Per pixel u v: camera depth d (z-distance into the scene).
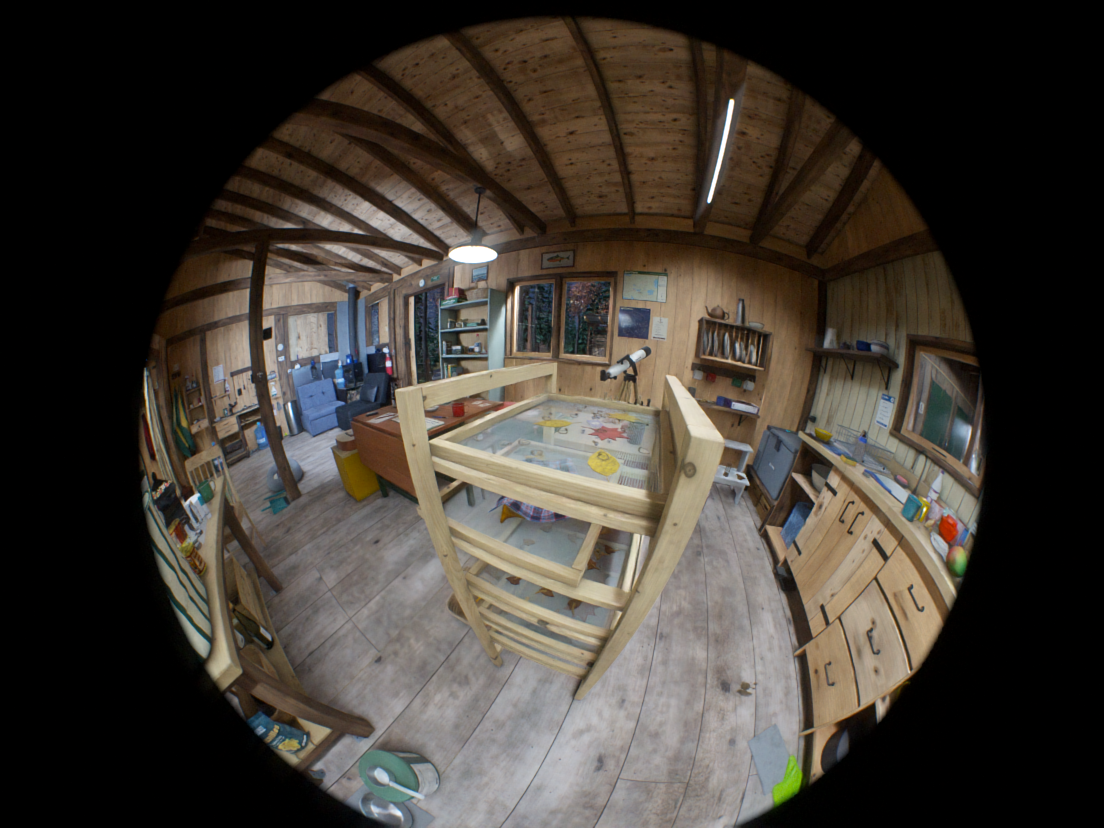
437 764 0.240
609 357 2.243
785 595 0.898
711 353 1.692
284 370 2.395
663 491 0.262
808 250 1.005
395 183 1.115
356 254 2.150
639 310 1.973
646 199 1.392
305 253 1.628
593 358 2.390
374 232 1.730
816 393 1.469
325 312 2.890
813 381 1.466
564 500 0.282
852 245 0.525
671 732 0.411
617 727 0.474
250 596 0.308
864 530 0.440
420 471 0.329
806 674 0.386
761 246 1.247
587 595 0.332
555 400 0.731
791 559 0.930
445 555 0.402
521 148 0.976
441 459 0.357
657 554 0.217
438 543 0.392
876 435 0.693
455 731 0.404
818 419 1.428
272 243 0.550
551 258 2.056
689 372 2.004
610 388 2.354
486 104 0.494
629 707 0.554
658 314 1.926
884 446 0.609
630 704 0.566
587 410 0.696
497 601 0.468
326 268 2.184
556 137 0.861
